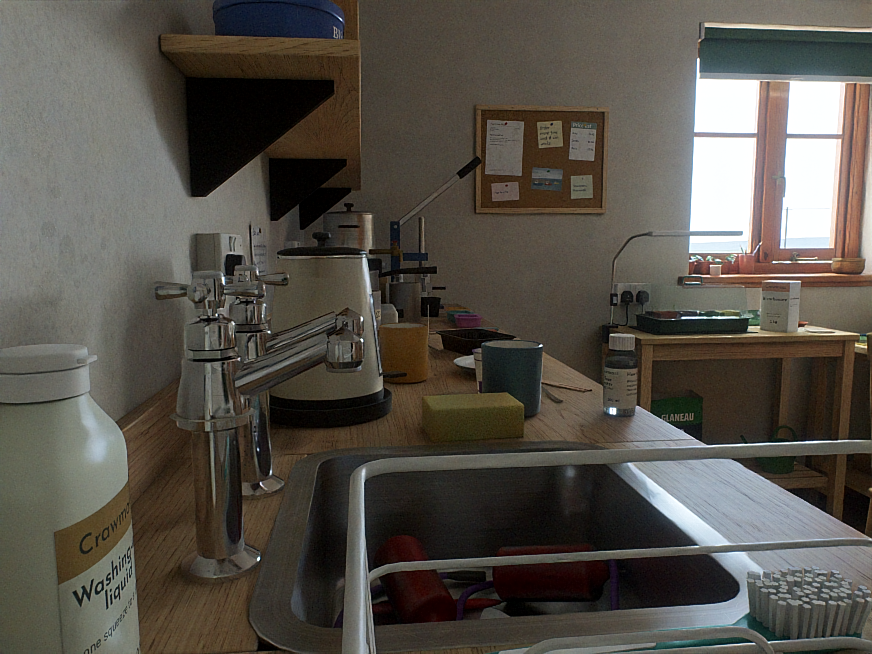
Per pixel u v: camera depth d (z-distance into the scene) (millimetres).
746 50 2761
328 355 449
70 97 517
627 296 2738
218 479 447
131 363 642
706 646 330
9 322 422
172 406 707
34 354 249
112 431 280
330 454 717
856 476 2756
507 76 2630
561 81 2655
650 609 407
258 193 1464
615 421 853
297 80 872
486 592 701
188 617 403
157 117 740
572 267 2755
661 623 392
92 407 270
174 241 798
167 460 685
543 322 2771
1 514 227
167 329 763
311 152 1531
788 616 362
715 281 2792
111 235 597
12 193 428
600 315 2794
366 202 2632
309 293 829
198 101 862
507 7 2597
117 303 608
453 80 2610
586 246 2750
